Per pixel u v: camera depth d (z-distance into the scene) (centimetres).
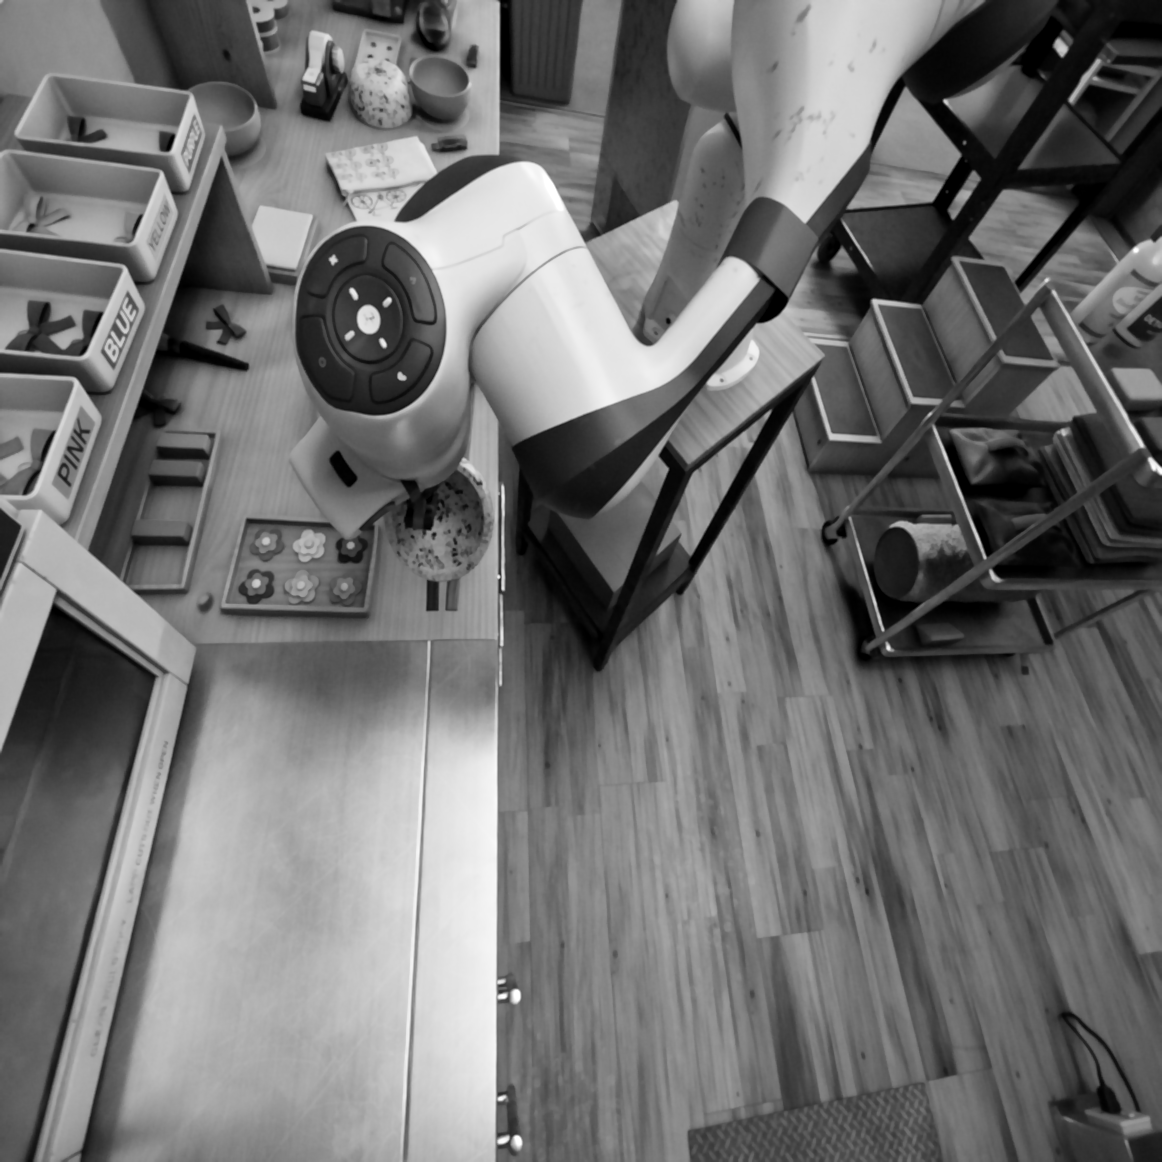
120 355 50.9
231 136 90.0
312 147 99.9
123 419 50.2
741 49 30.2
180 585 63.1
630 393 29.7
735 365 89.6
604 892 130.4
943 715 166.3
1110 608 150.1
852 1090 123.2
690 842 138.4
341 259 23.3
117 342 50.5
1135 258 97.3
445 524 61.7
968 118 181.4
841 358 199.5
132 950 41.1
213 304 81.6
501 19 287.0
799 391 100.7
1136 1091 133.6
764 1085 120.6
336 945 43.5
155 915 42.2
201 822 45.2
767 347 94.7
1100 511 128.7
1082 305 106.3
